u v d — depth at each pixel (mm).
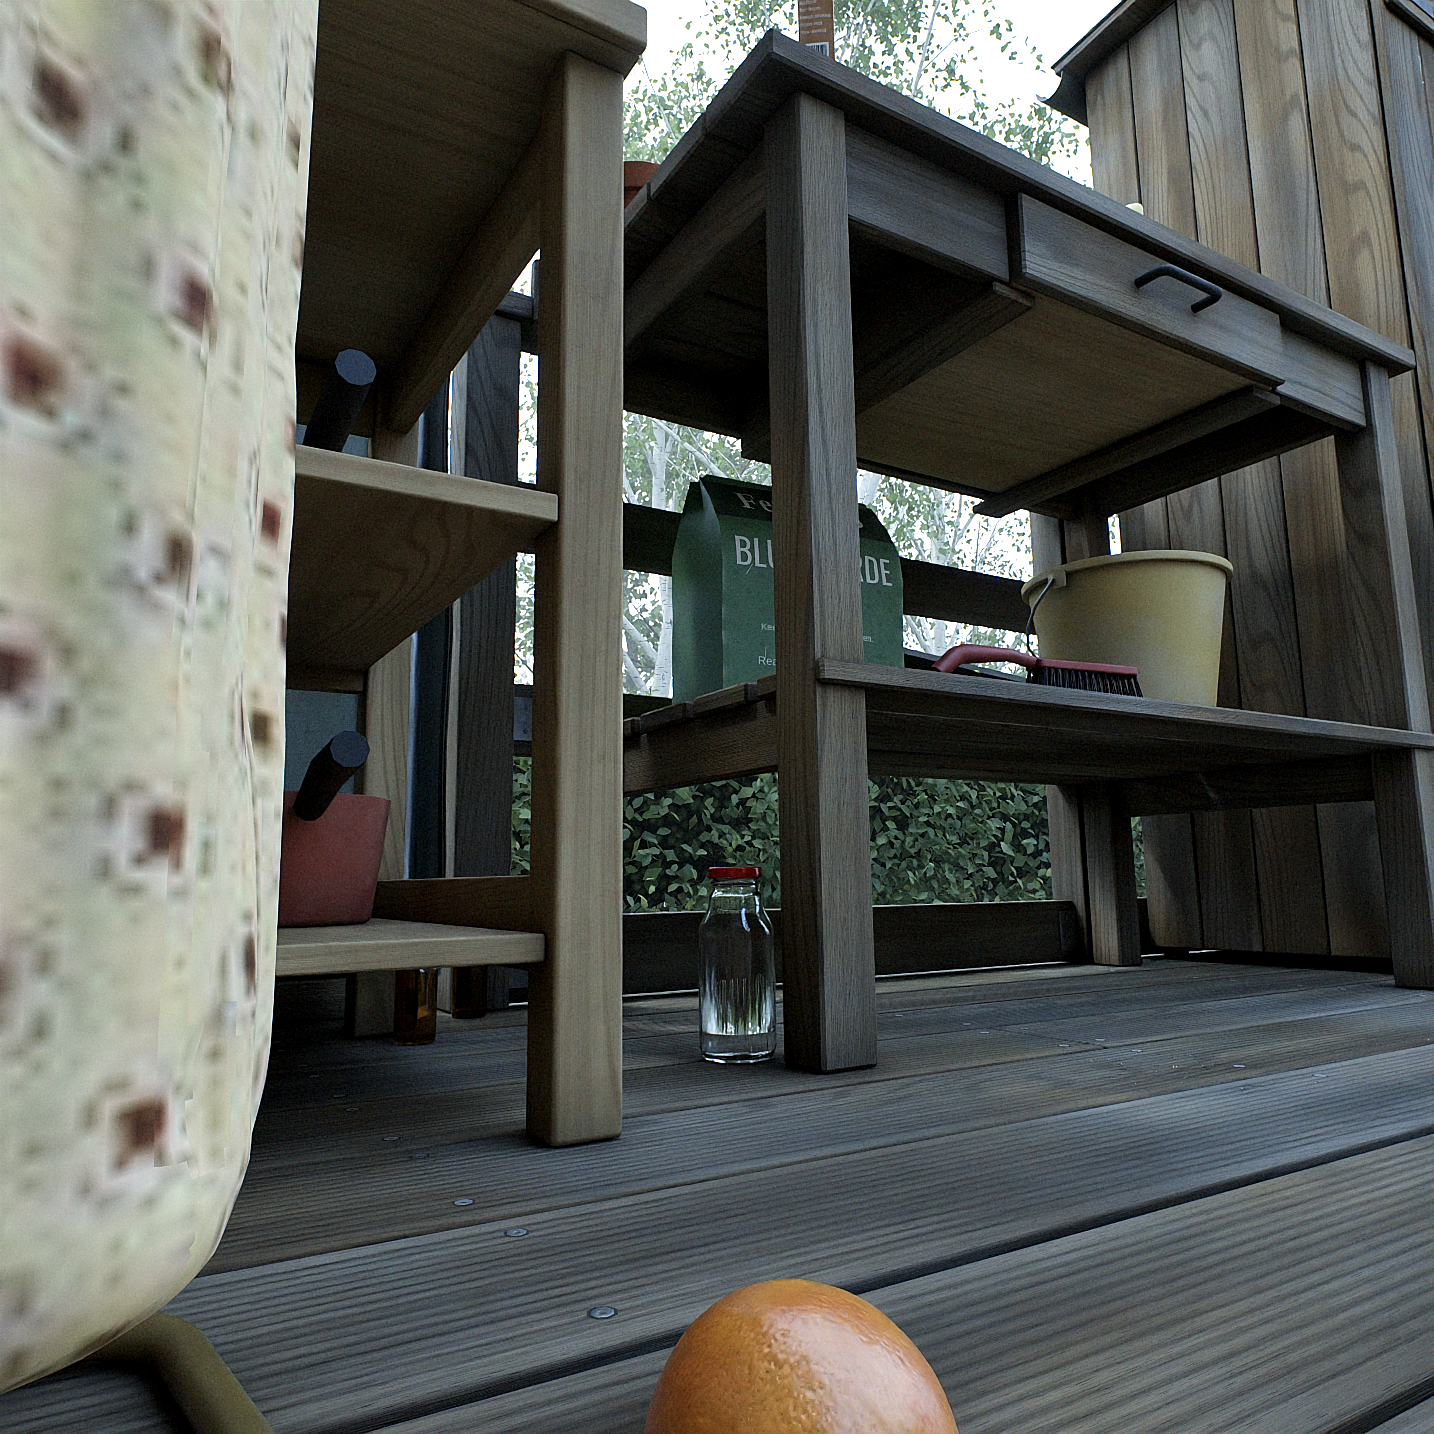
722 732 954
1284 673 1640
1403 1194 470
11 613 126
